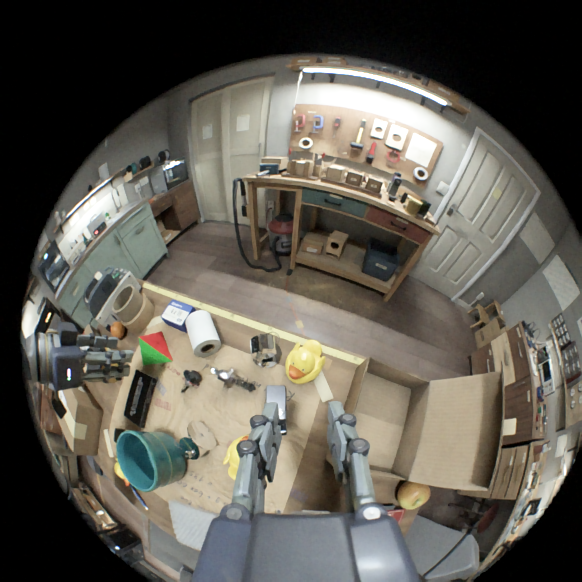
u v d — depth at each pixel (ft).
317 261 4.873
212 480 0.782
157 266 4.965
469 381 0.768
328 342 4.481
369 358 1.035
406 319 5.183
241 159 3.684
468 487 0.420
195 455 0.754
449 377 4.493
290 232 4.743
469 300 5.659
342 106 1.587
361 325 4.833
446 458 0.633
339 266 4.898
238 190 4.911
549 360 1.637
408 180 3.135
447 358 4.784
